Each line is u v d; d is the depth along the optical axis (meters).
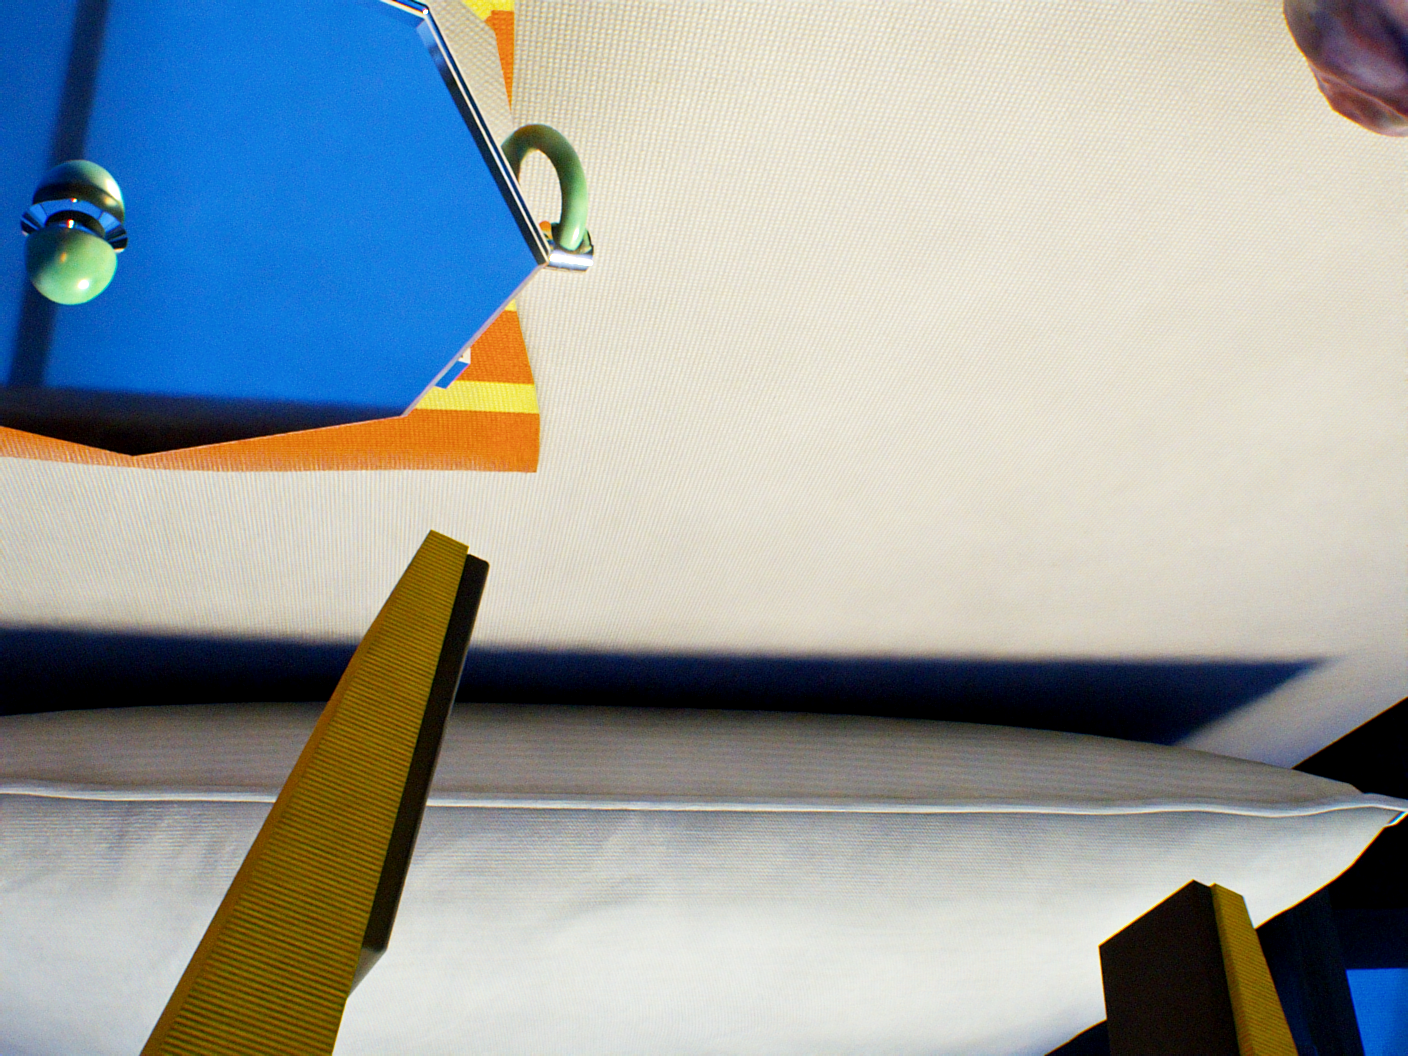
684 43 0.310
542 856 0.548
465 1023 0.571
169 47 0.216
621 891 0.551
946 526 0.506
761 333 0.402
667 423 0.440
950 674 0.626
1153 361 0.422
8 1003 0.561
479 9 0.275
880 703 0.652
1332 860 0.607
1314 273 0.389
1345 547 0.535
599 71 0.316
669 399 0.428
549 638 0.573
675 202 0.354
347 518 0.483
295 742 0.549
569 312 0.390
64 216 0.245
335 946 0.085
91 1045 0.593
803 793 0.574
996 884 0.577
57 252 0.242
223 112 0.228
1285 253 0.381
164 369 0.287
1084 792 0.593
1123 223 0.367
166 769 0.531
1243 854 0.595
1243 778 0.610
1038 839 0.583
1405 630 0.607
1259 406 0.446
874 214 0.360
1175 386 0.434
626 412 0.434
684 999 0.579
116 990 0.541
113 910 0.520
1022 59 0.318
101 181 0.240
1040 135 0.339
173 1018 0.080
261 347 0.282
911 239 0.369
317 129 0.232
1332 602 0.578
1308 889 0.613
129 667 0.581
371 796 0.093
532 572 0.522
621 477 0.467
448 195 0.247
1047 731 0.629
